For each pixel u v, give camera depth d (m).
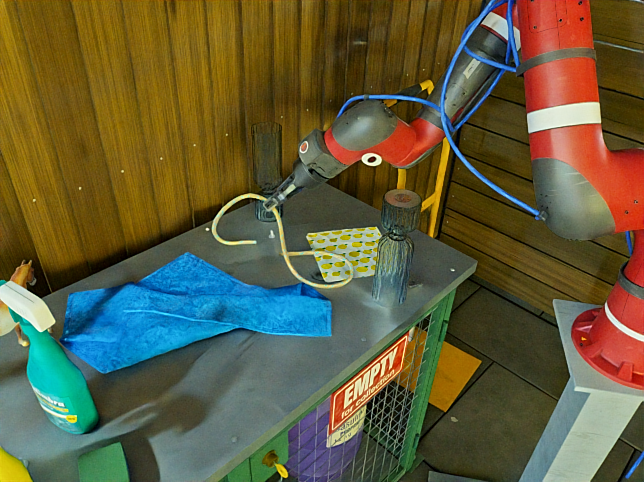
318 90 1.553
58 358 0.750
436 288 1.148
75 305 1.058
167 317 1.008
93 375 0.918
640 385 0.894
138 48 1.087
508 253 2.399
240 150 1.431
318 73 1.521
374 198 2.039
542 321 2.394
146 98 1.152
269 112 1.448
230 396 0.893
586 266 2.144
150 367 0.939
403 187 1.627
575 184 0.759
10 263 1.087
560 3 0.745
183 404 0.876
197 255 1.217
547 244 2.235
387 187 2.090
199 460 0.793
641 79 1.725
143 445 0.810
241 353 0.974
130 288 1.085
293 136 1.561
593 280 2.147
